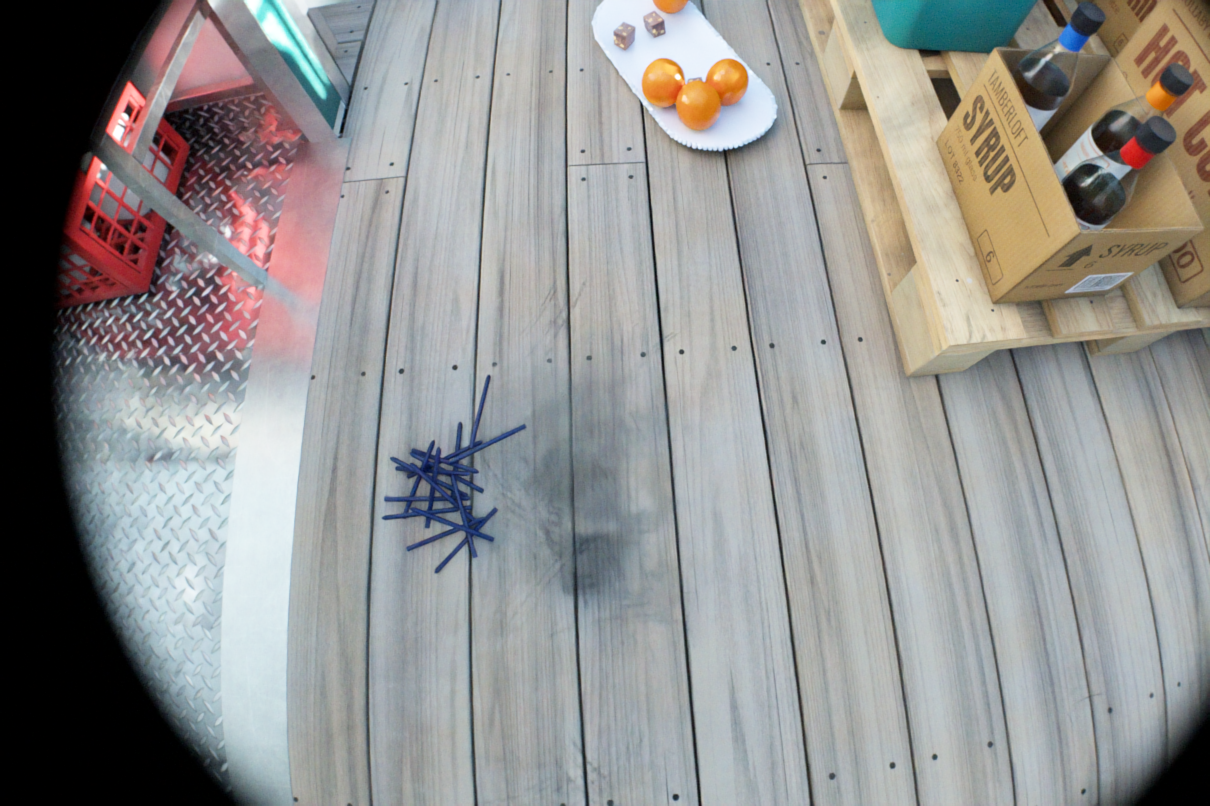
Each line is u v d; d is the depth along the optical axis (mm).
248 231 905
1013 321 744
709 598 741
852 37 923
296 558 729
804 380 855
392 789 636
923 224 792
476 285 888
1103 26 959
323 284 873
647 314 882
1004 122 676
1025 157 646
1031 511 798
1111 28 941
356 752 648
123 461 756
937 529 784
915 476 810
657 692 697
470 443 776
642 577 746
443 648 702
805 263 926
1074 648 730
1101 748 679
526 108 1017
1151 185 658
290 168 954
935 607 747
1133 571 770
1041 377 874
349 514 755
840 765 673
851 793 661
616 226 935
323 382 819
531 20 1102
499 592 731
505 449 798
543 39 1083
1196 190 705
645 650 715
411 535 750
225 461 769
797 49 1102
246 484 757
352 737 654
